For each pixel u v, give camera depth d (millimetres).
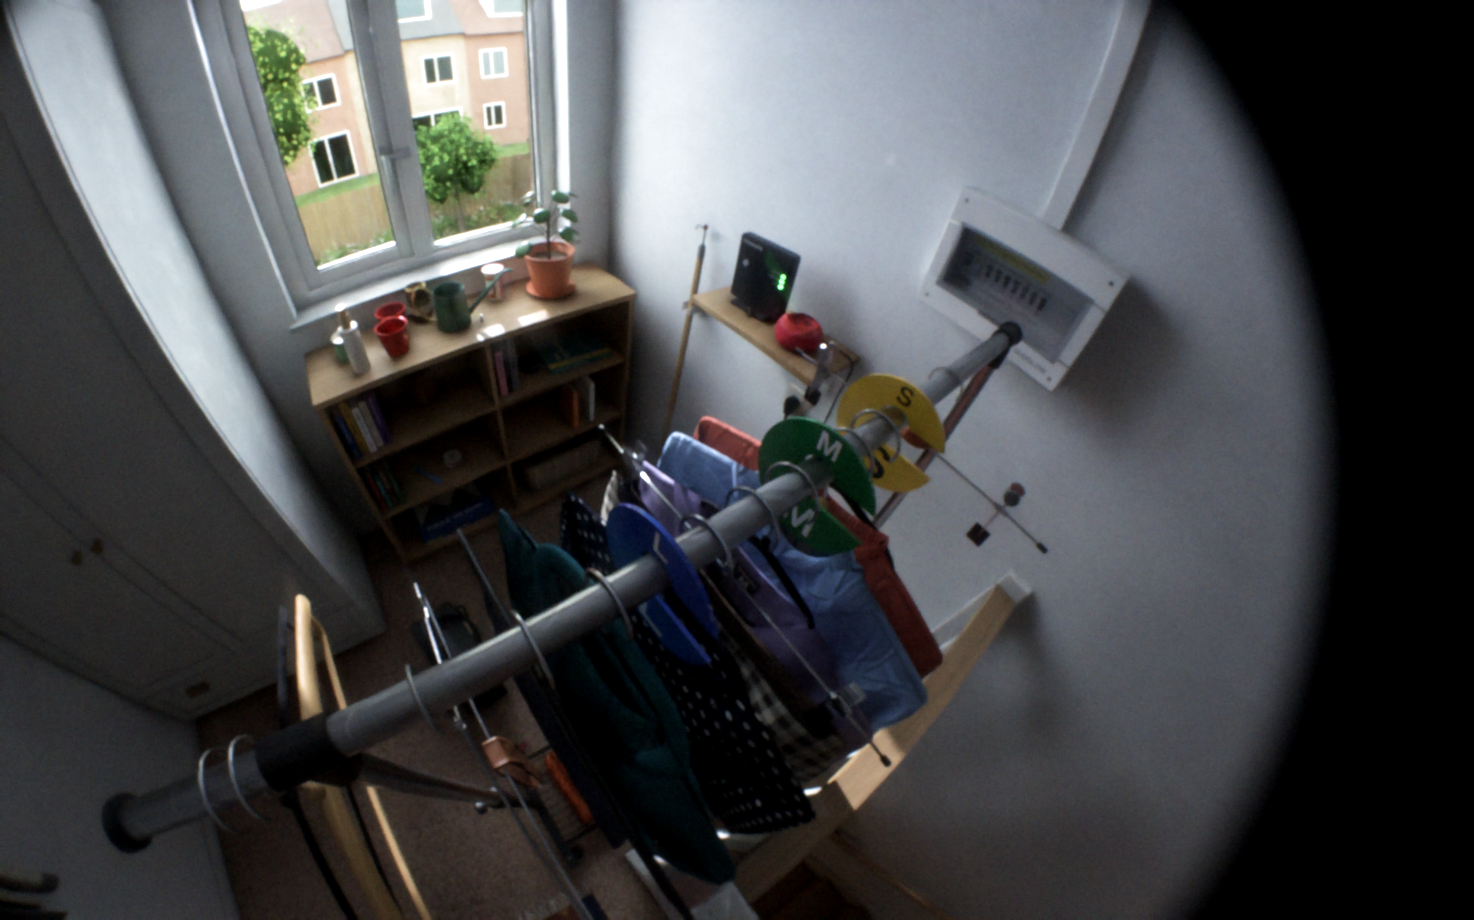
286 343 1288
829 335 1032
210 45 683
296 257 1224
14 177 325
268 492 1015
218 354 957
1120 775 569
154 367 655
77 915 479
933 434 335
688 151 1133
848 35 609
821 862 2109
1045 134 431
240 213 961
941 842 1176
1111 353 484
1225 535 360
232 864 1094
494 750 403
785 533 475
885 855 1516
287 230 1152
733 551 347
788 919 1896
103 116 477
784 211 976
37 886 391
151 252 662
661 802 336
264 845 1161
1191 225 297
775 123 865
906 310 822
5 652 674
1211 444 363
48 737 701
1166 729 472
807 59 710
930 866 1254
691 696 406
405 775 307
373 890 229
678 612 398
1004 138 492
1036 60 376
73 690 873
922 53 522
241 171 932
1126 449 504
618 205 1527
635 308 1734
